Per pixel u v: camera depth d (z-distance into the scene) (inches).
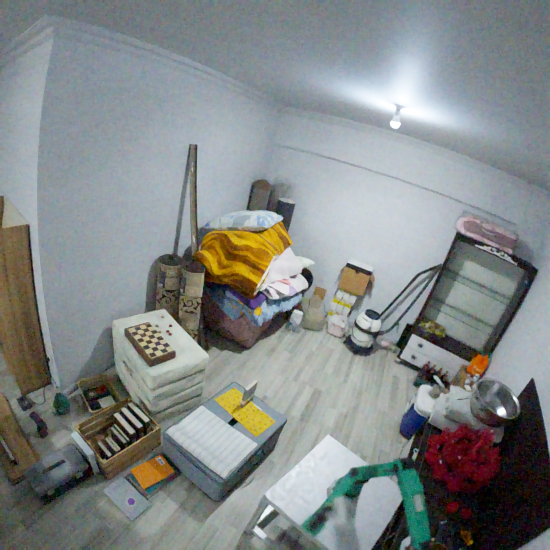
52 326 71.79
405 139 122.97
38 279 66.40
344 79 62.13
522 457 49.95
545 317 76.58
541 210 104.18
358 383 124.30
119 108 65.47
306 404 107.75
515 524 35.93
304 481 56.12
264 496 52.04
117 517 56.49
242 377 113.42
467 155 108.22
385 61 42.44
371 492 55.54
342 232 152.52
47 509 50.96
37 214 57.57
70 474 56.84
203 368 88.46
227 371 114.45
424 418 93.88
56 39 42.17
